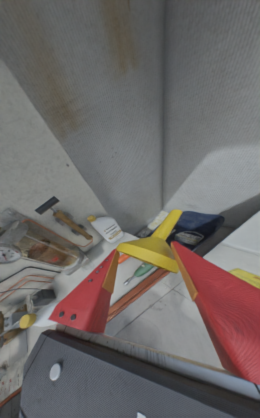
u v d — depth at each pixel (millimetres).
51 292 522
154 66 373
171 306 638
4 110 202
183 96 415
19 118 216
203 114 422
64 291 518
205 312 53
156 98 436
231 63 314
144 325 638
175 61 365
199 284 61
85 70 305
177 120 479
